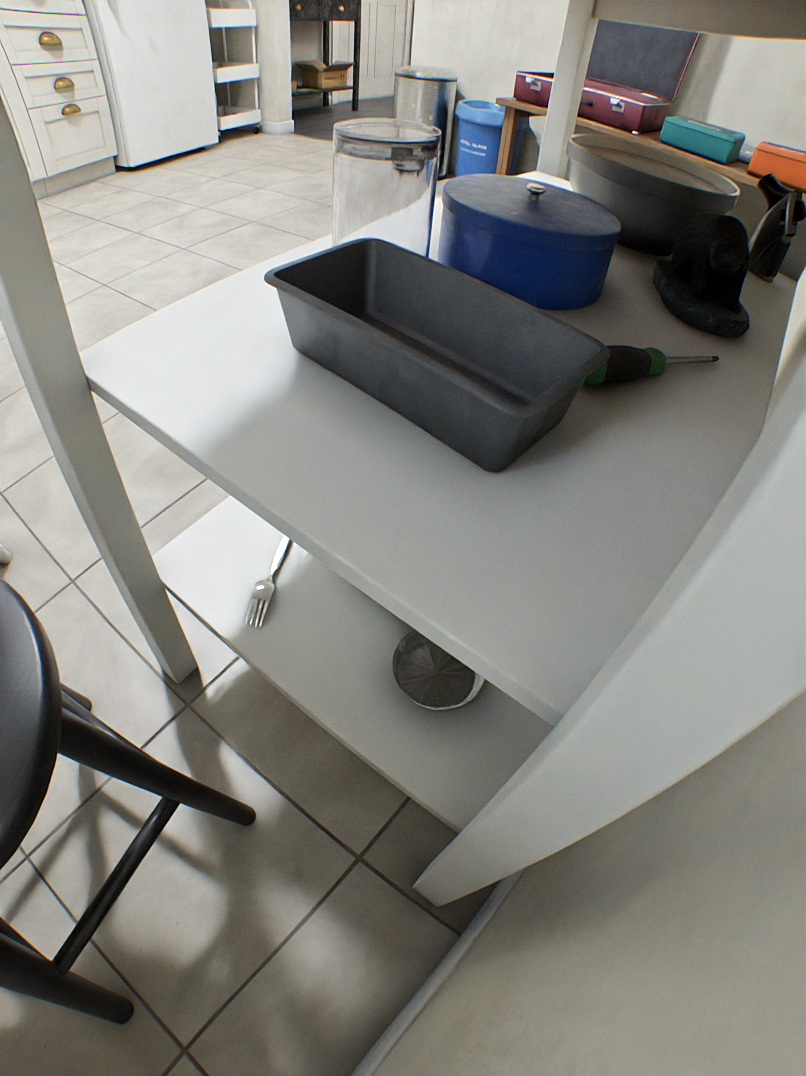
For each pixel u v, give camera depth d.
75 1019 0.519
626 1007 0.183
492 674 0.301
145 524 1.010
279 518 0.353
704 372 0.503
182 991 0.553
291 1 2.740
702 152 1.397
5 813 0.283
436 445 0.399
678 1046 0.143
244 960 0.587
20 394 1.247
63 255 1.795
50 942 0.567
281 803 0.723
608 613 0.319
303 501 0.359
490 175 0.586
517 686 0.291
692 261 0.559
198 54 2.313
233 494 0.377
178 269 1.679
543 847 0.289
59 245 1.864
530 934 0.390
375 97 4.203
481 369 0.455
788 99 1.517
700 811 0.259
